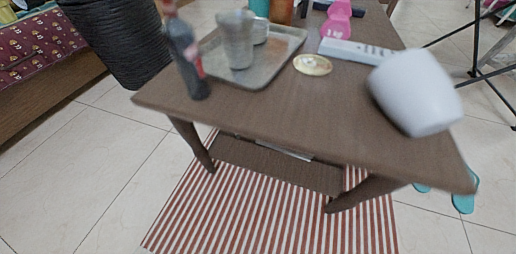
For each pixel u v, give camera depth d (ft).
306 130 0.749
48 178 2.024
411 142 0.695
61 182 1.990
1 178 2.019
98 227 1.671
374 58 1.035
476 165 2.013
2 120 2.154
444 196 1.790
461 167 0.613
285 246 1.547
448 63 3.644
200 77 0.791
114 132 2.502
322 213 1.723
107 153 2.261
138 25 2.407
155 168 2.107
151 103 0.892
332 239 1.570
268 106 0.853
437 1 7.371
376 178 0.912
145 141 2.381
